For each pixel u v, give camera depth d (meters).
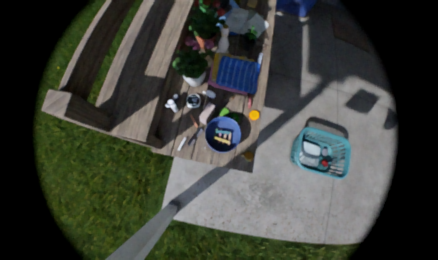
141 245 0.671
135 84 0.401
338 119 1.763
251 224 1.522
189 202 1.547
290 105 1.775
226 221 1.522
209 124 0.766
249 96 0.863
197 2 0.705
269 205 1.562
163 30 0.437
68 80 0.274
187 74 0.717
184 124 0.826
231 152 0.805
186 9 0.455
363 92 1.852
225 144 0.805
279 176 1.620
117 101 0.391
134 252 0.602
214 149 0.798
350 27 2.064
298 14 2.005
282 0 1.862
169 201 1.543
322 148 1.685
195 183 1.584
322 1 2.147
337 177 1.376
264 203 1.565
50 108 0.240
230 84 0.836
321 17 2.075
